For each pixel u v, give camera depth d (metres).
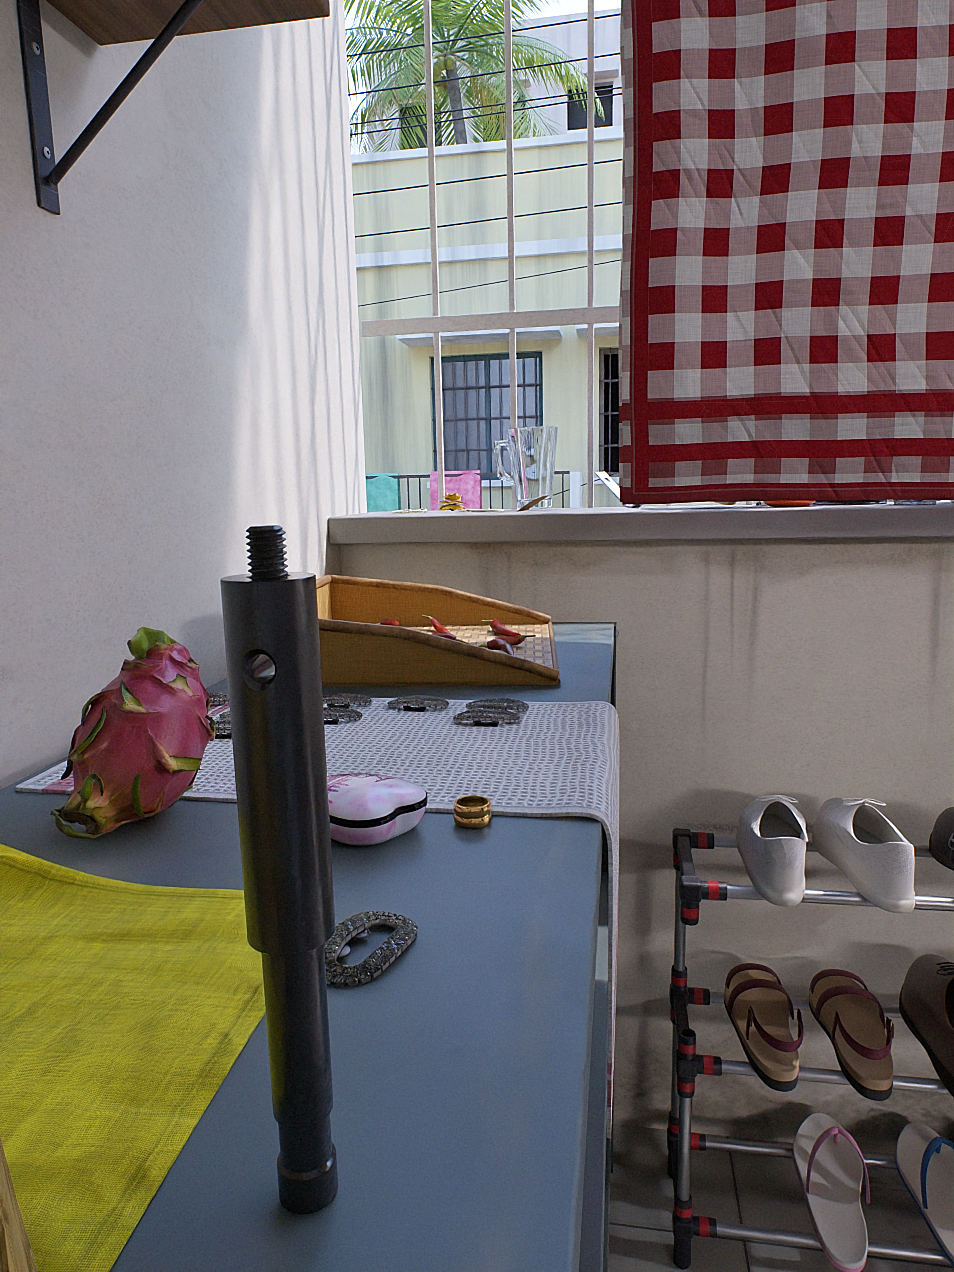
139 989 0.323
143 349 0.763
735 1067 1.070
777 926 1.281
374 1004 0.314
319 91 1.196
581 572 1.239
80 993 0.321
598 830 0.467
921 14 0.862
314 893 0.207
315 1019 0.216
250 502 0.984
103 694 0.487
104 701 0.485
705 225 0.933
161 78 0.789
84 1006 0.313
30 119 0.613
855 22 0.873
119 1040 0.293
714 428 0.965
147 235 0.768
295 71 1.109
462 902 0.389
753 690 1.226
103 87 0.701
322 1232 0.218
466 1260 0.209
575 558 1.237
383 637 0.809
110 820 0.468
